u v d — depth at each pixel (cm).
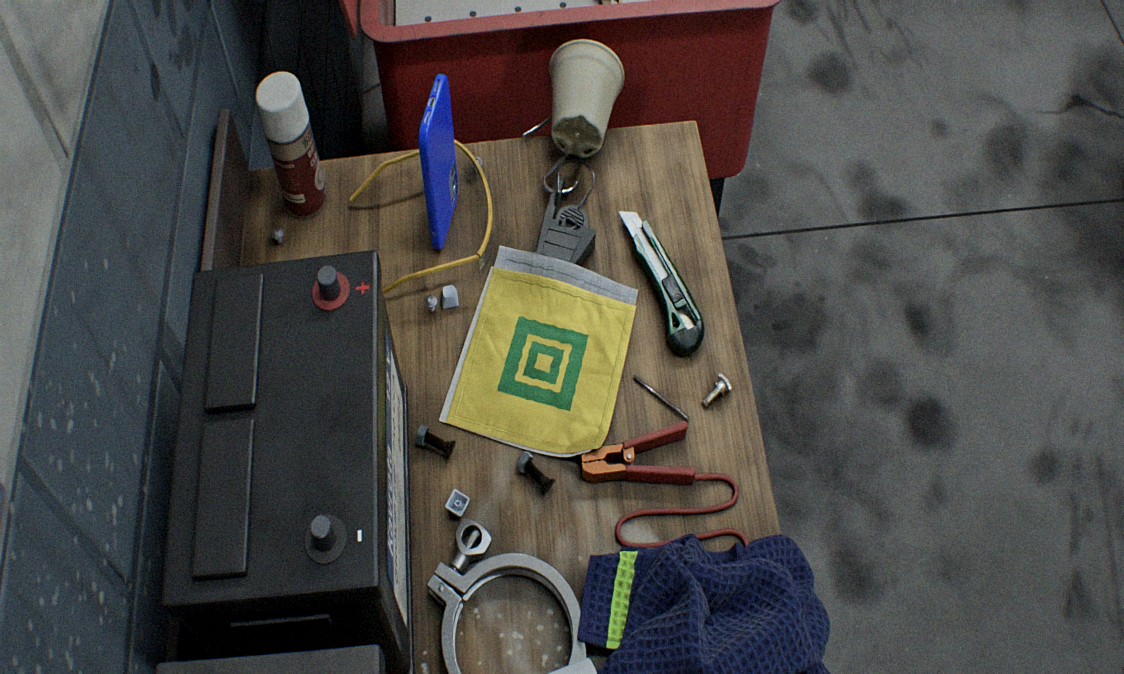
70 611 63.7
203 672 66.5
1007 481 190.0
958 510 187.4
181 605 69.1
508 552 91.9
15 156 60.6
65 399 66.2
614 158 114.5
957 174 228.1
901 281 213.6
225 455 73.7
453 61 124.0
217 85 111.3
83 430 68.8
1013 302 210.4
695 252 107.9
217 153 104.2
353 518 72.0
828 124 235.9
